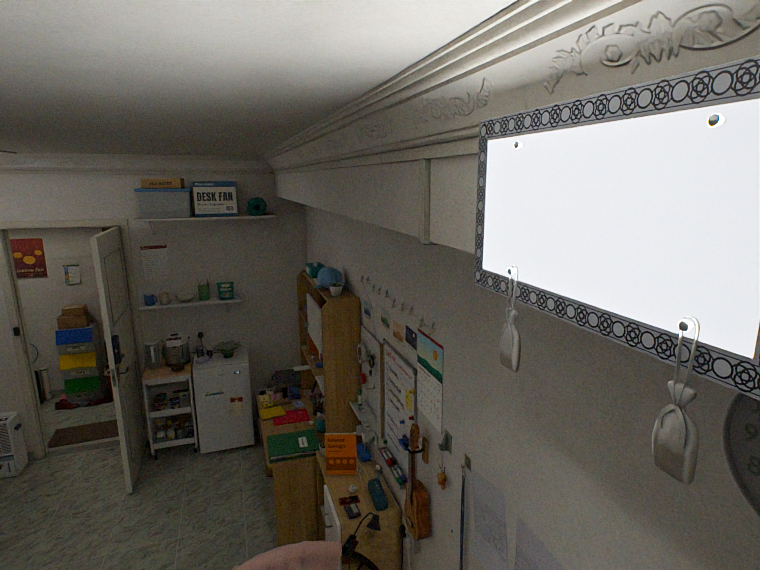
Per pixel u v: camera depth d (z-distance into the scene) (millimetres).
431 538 2082
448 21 646
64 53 809
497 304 1411
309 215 4401
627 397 971
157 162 4112
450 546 1891
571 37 577
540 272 718
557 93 664
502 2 579
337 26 663
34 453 4335
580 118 616
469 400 1633
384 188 1487
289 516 3052
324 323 2846
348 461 2717
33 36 716
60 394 5602
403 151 1265
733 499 782
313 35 704
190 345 4569
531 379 1279
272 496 3802
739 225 438
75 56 828
